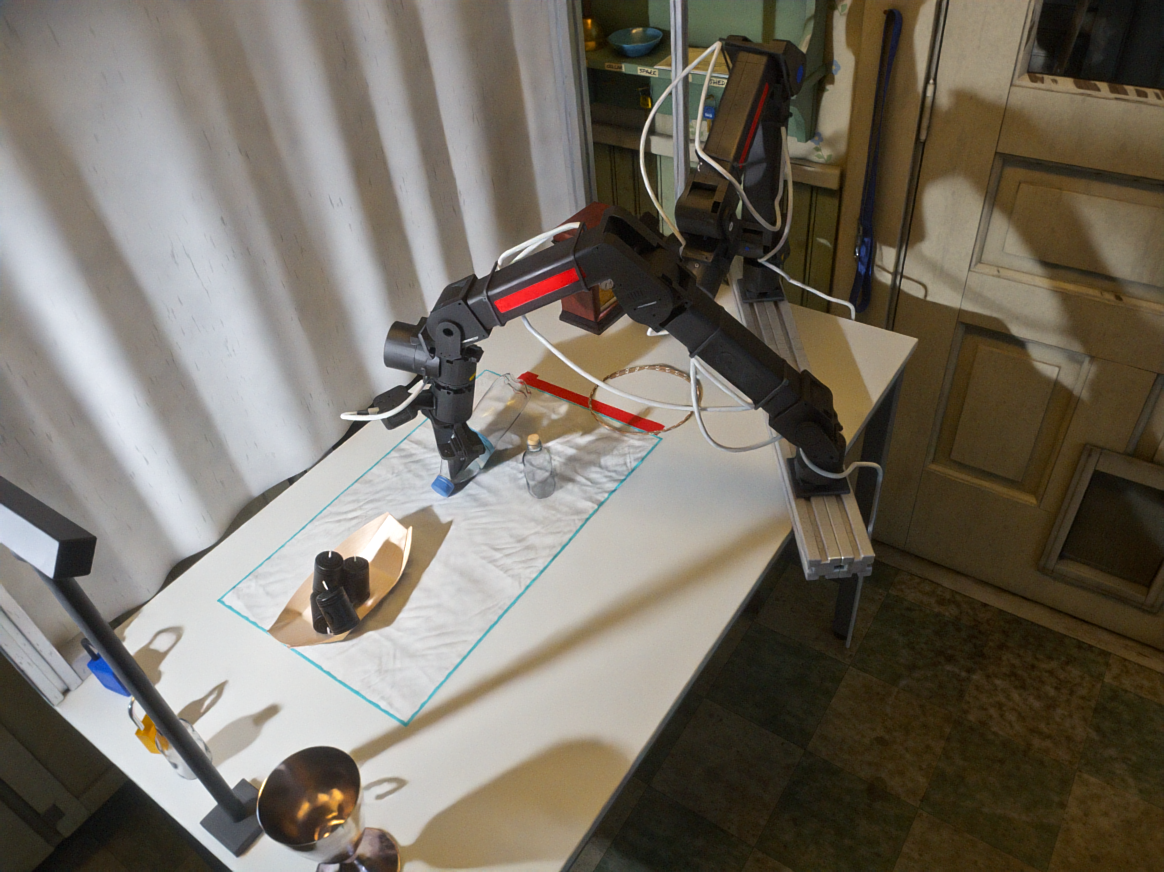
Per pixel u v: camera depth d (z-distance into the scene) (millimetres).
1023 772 1688
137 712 1036
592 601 1098
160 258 1043
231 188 1074
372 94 1223
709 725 1823
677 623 1062
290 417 1269
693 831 1663
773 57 1179
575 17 1433
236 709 1027
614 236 954
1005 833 1607
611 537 1174
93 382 1016
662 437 1312
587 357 1476
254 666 1070
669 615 1072
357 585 1103
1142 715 1750
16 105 855
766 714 1830
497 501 1242
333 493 1286
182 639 1111
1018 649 1888
